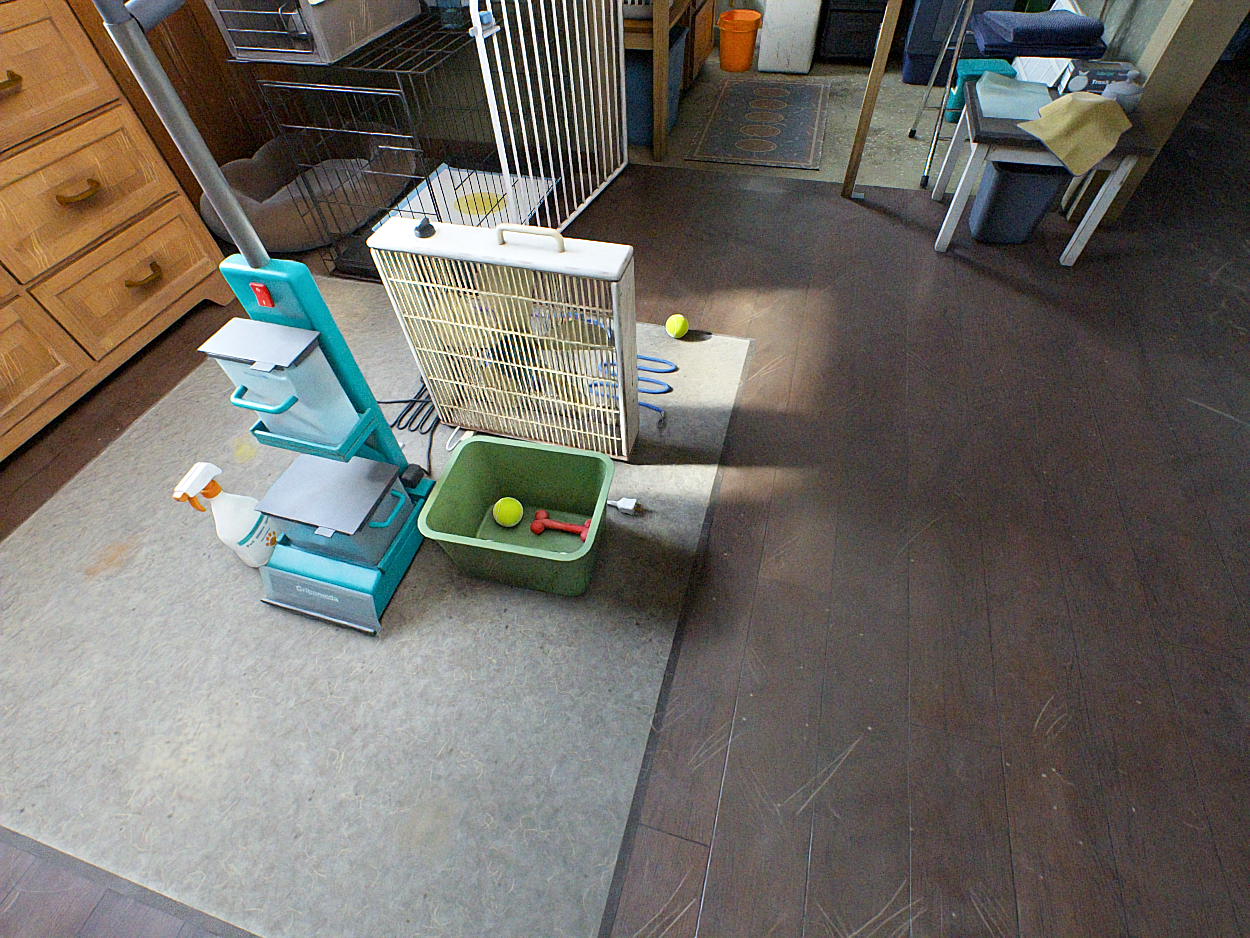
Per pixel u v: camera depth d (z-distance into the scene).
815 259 1.966
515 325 1.252
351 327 1.808
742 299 1.838
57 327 1.480
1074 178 2.072
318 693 1.095
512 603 1.198
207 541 1.321
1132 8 1.946
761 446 1.450
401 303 1.230
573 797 0.971
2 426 1.403
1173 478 1.344
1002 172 1.806
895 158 2.417
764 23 2.936
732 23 2.948
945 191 2.227
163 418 1.581
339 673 1.118
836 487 1.362
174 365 1.731
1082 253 1.932
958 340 1.677
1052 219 2.073
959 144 2.029
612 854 0.918
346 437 1.019
